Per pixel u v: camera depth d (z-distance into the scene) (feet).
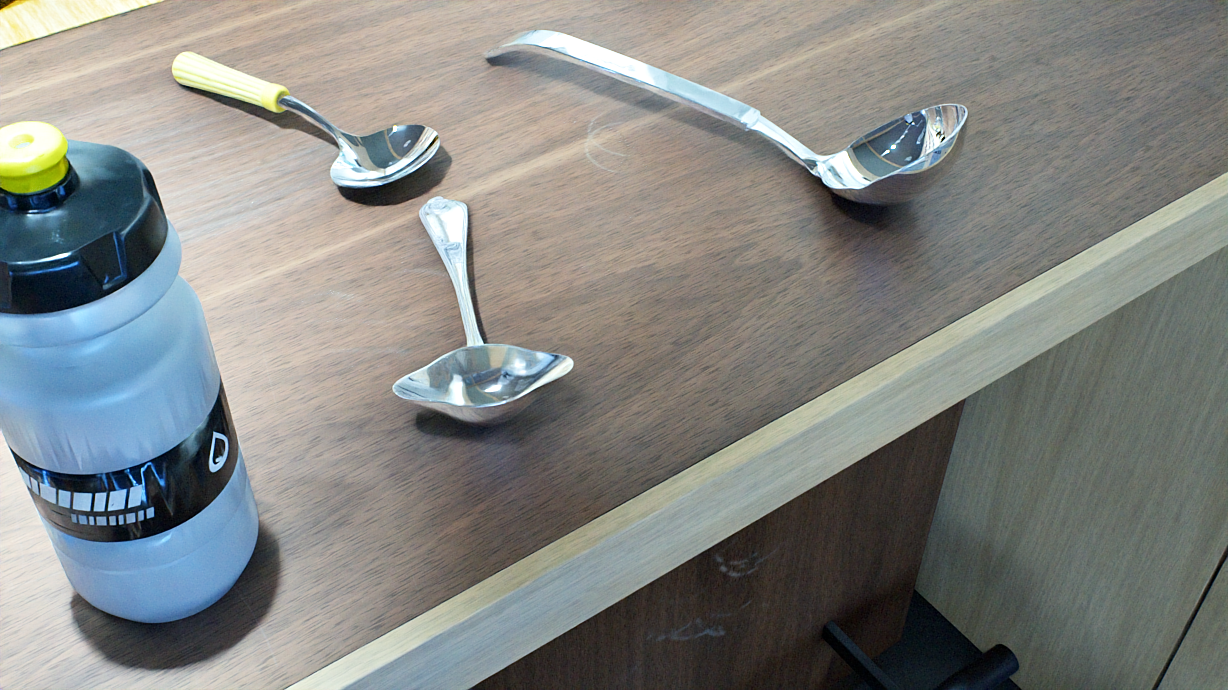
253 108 2.495
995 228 2.247
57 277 1.268
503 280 2.144
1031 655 4.785
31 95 2.522
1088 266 2.175
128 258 1.309
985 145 2.421
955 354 2.058
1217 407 3.635
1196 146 2.422
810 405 1.945
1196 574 3.951
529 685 3.551
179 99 2.515
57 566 1.730
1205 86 2.566
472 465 1.859
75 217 1.296
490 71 2.591
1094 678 4.542
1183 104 2.521
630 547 1.813
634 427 1.913
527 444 1.888
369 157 2.361
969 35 2.698
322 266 2.167
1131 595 4.222
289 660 1.630
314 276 2.148
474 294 2.119
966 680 4.244
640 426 1.914
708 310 2.094
